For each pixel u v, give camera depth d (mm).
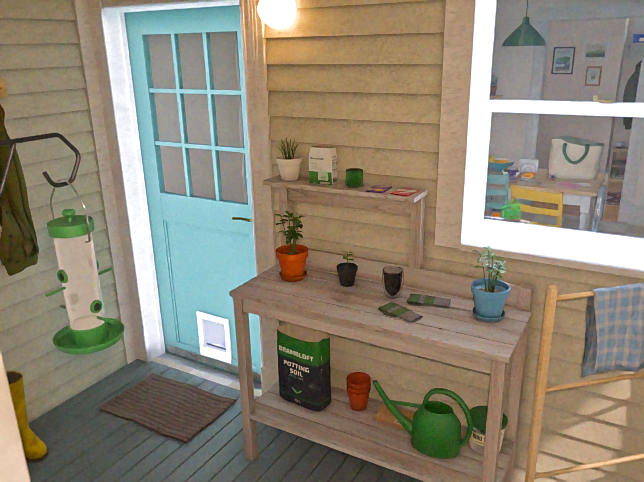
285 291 2396
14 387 2676
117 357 3457
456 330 2041
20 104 2702
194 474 2598
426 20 2111
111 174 3205
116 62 3006
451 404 2545
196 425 2921
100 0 2875
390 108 2281
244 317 2435
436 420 2248
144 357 3537
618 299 1753
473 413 2338
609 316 1766
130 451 2761
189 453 2732
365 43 2258
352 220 2513
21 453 932
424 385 2581
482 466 2235
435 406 2349
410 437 2409
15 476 929
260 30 2461
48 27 2770
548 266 2148
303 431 2460
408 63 2186
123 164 3150
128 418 2982
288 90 2485
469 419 2225
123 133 3113
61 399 3140
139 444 2807
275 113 2554
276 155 2622
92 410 3076
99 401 3155
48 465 2673
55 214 2946
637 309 1774
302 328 2643
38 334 2956
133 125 3149
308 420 2541
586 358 1850
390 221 2423
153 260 3428
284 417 2556
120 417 2999
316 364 2502
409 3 2131
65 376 3142
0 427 893
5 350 2809
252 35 2491
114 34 2970
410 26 2144
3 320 2783
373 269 2474
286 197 2589
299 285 2456
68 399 3176
